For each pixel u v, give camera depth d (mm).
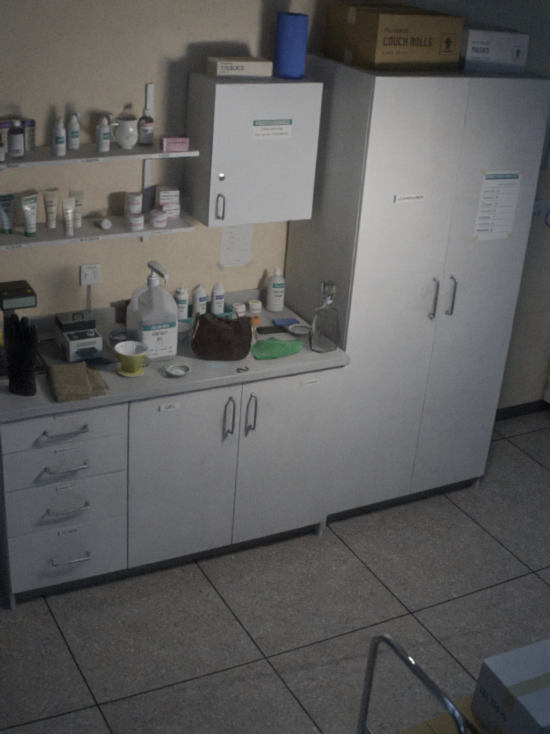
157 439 3722
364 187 3739
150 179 3928
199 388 3685
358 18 3672
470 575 4170
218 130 3689
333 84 3820
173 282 4170
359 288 3926
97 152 3611
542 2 4457
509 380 5394
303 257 4225
